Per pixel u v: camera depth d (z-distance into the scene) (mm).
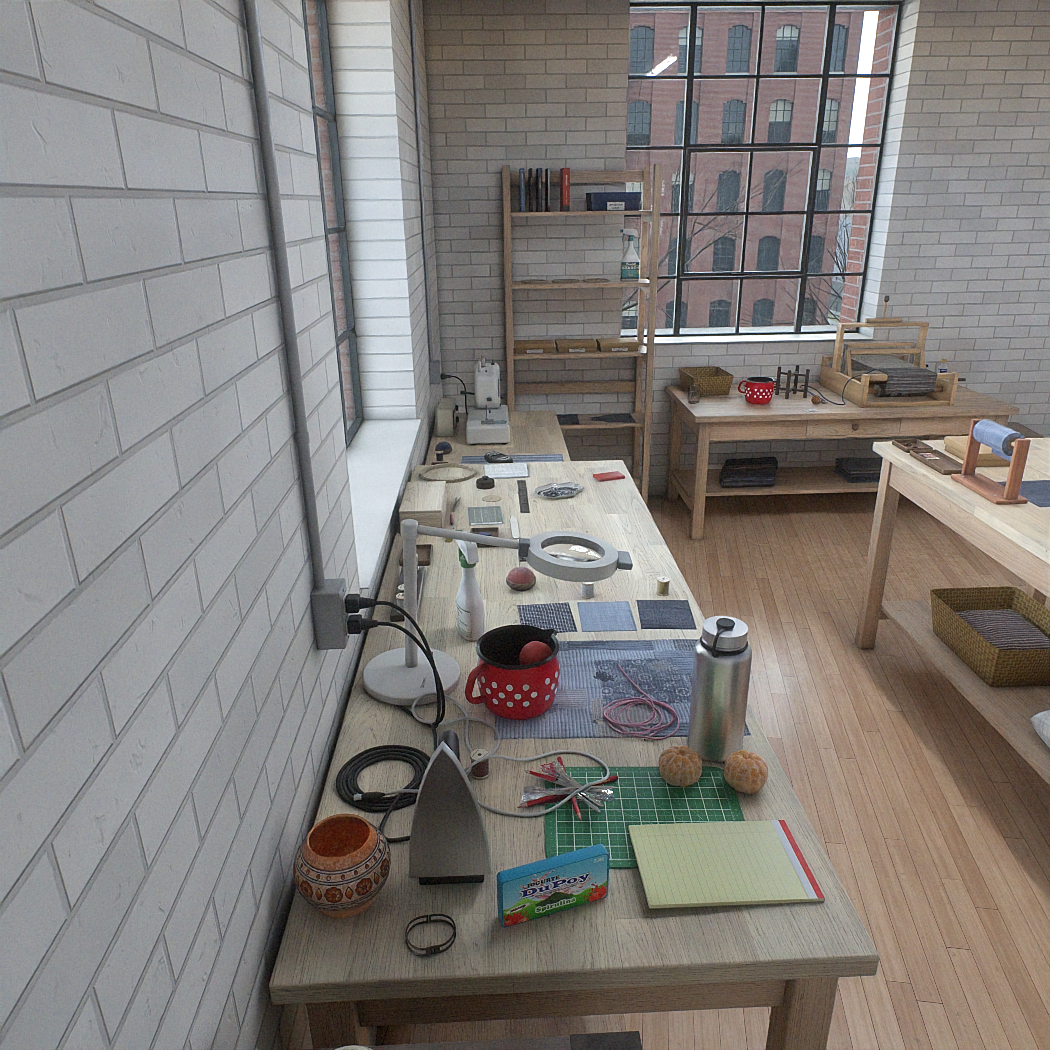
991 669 2714
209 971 828
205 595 847
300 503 1267
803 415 4209
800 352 4854
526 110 4313
